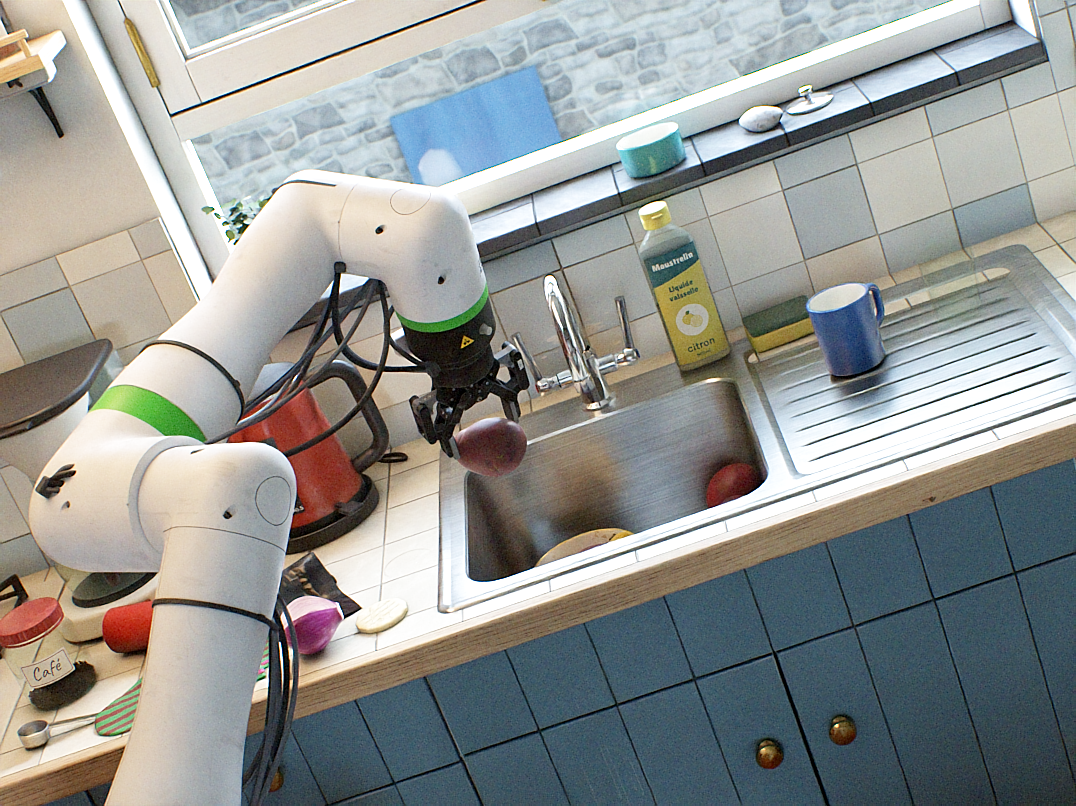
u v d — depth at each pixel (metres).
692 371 2.619
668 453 2.613
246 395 1.891
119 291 2.642
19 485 2.755
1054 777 2.366
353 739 2.293
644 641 2.257
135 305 2.652
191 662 1.602
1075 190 2.650
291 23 2.623
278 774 2.276
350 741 2.294
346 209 1.972
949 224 2.661
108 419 1.784
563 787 2.342
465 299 2.006
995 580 2.249
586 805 2.349
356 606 2.337
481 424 2.185
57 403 2.393
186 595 1.615
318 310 2.648
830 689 2.297
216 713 1.600
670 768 2.332
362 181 1.994
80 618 2.501
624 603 2.187
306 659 2.264
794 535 2.162
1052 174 2.639
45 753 2.284
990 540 2.224
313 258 1.965
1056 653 2.292
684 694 2.290
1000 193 2.646
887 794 2.364
